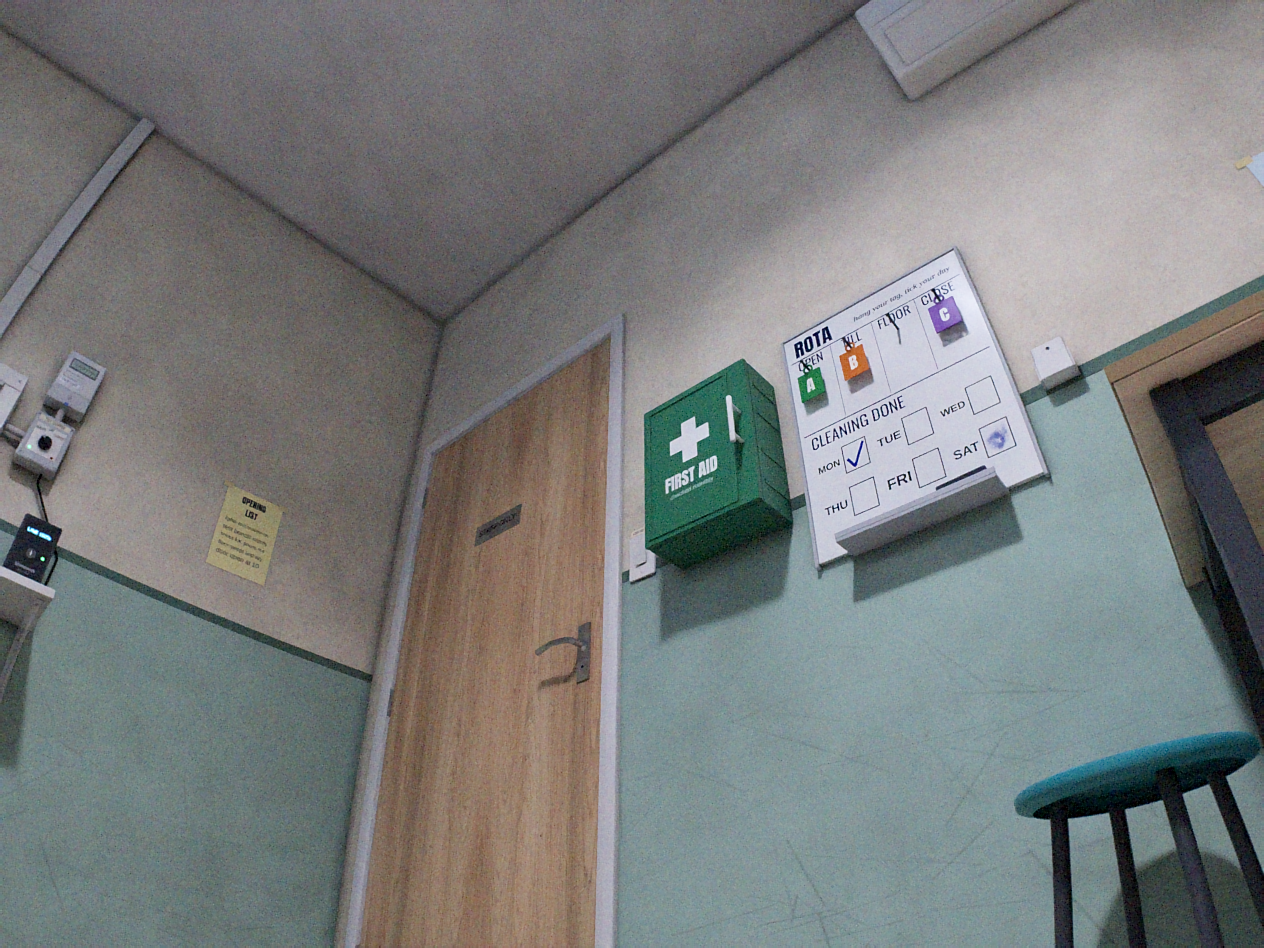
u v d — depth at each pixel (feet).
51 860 5.016
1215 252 3.670
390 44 7.956
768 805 4.257
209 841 6.120
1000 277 4.762
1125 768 2.144
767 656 4.779
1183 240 3.853
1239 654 2.681
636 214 8.809
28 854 4.897
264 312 9.060
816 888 3.793
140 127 8.375
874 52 6.950
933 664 3.959
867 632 4.350
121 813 5.636
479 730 6.492
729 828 4.360
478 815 5.985
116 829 5.542
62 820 5.229
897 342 5.122
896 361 5.056
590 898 4.812
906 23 5.804
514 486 7.923
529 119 8.798
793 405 5.559
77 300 7.117
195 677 6.703
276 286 9.359
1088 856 2.927
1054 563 3.709
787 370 5.770
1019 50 5.507
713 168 8.065
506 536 7.597
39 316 6.715
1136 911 2.437
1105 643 3.330
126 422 7.129
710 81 8.343
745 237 7.047
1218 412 1.877
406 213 9.919
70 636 5.924
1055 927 2.266
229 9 7.453
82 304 7.150
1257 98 3.755
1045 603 3.652
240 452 8.082
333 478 8.940
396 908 6.143
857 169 6.330
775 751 4.405
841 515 4.825
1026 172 4.956
